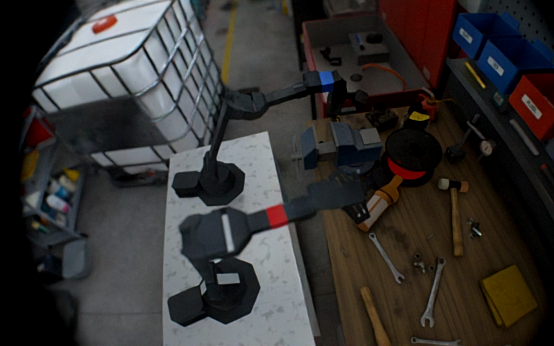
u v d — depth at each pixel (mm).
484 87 809
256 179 1054
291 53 3151
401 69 1516
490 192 901
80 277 1706
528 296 676
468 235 821
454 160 961
